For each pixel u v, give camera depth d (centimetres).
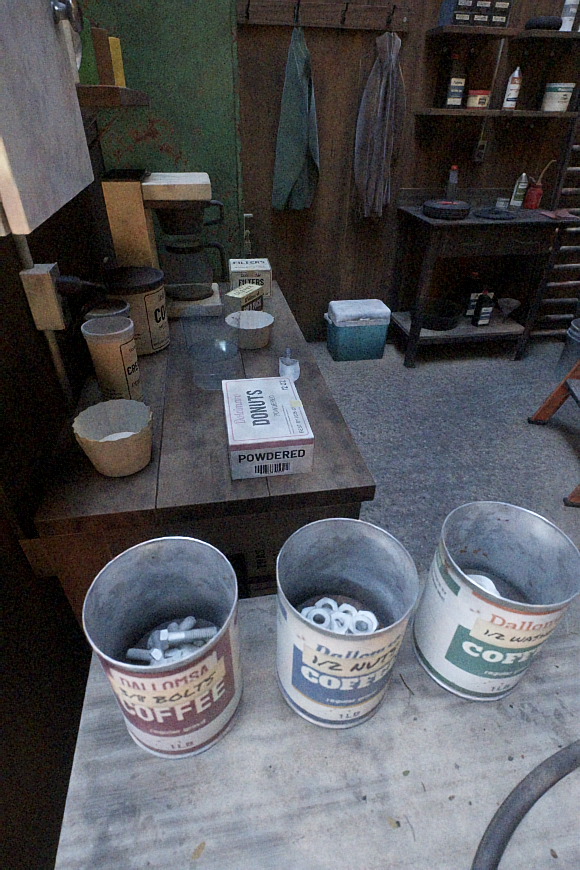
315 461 76.2
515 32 227.9
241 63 234.0
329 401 91.8
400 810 32.9
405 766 35.1
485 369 304.8
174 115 147.2
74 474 72.6
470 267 320.1
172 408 88.7
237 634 33.0
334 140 261.0
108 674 29.7
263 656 42.0
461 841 31.6
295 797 33.4
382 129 251.3
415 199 285.0
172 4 132.0
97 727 37.0
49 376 85.1
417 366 306.6
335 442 80.6
